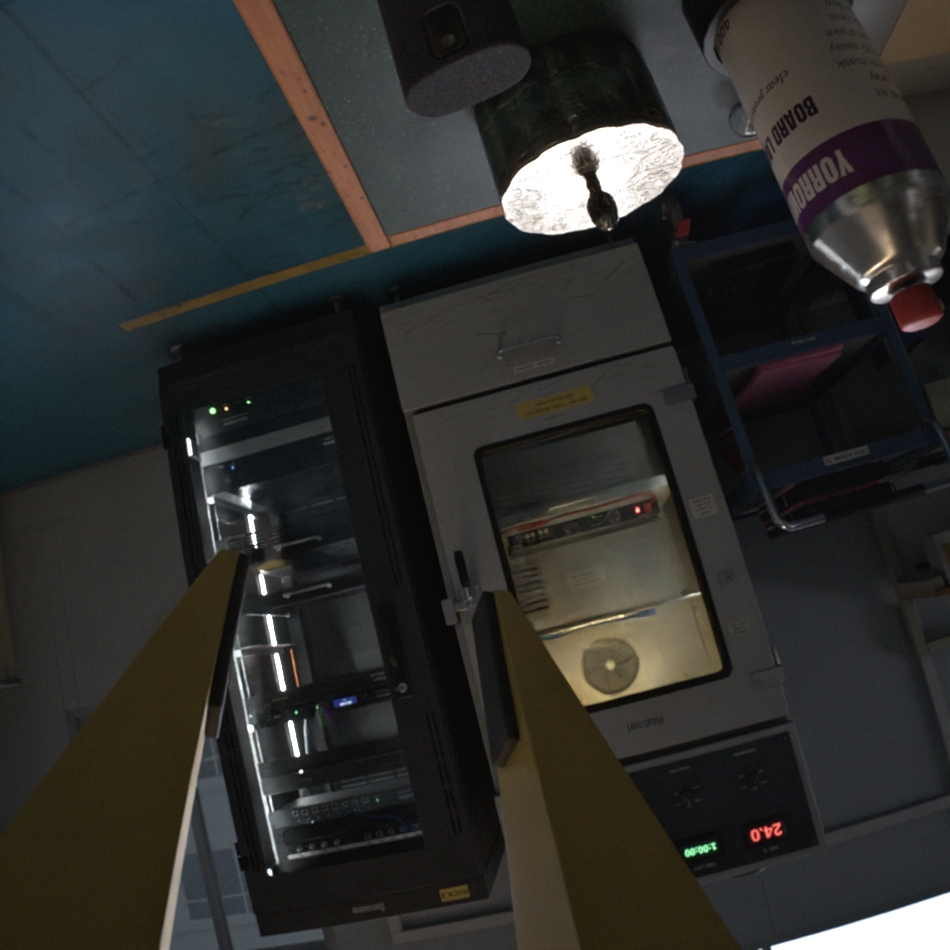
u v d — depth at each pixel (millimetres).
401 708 1825
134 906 70
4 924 64
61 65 1134
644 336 1967
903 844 2286
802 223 319
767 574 2535
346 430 1993
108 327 1993
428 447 1982
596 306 2001
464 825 1748
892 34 392
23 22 1030
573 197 402
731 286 2242
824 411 2621
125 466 2942
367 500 1946
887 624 2444
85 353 2094
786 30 307
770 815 1683
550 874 90
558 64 359
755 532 2569
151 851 76
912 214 284
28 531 2945
